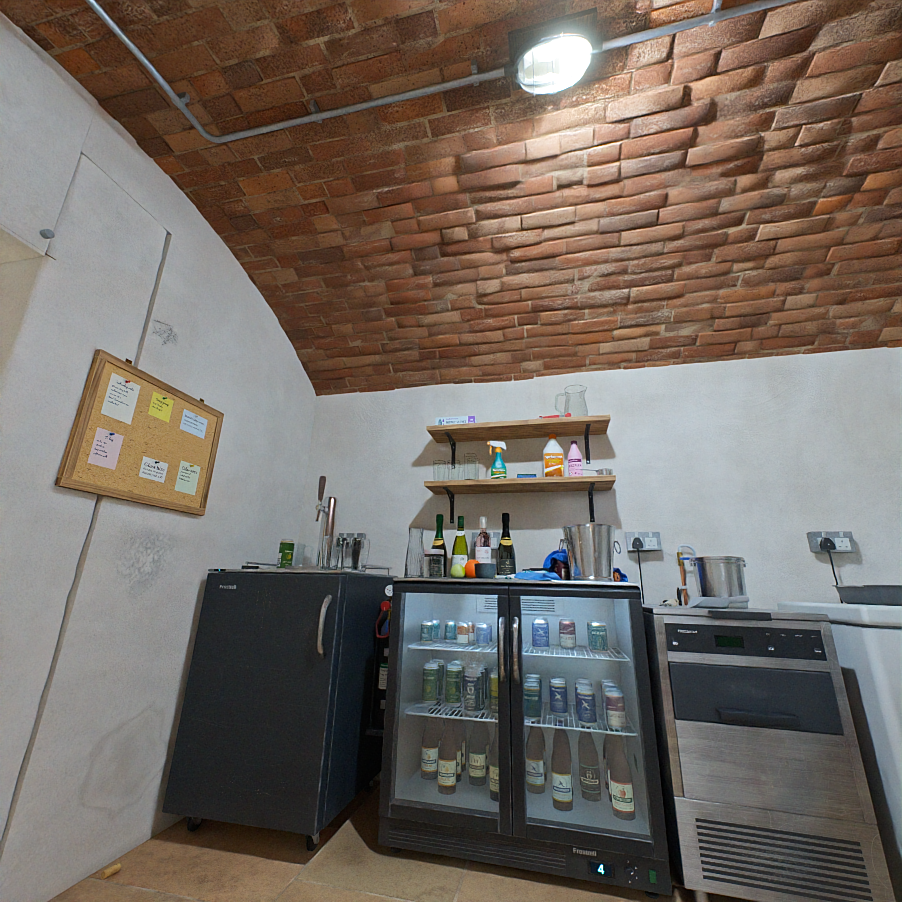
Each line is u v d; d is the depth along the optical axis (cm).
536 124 152.2
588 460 225.8
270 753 153.2
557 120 150.9
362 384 267.2
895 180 161.7
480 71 138.1
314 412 274.5
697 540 204.0
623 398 231.8
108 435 145.5
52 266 134.1
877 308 199.3
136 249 161.3
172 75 141.1
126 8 124.2
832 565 184.4
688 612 141.5
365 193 178.3
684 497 210.7
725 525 203.2
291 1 122.1
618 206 176.3
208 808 152.6
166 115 153.7
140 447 156.6
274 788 149.5
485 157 162.6
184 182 178.7
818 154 156.6
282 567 202.3
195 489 179.2
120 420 149.7
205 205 188.2
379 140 159.3
